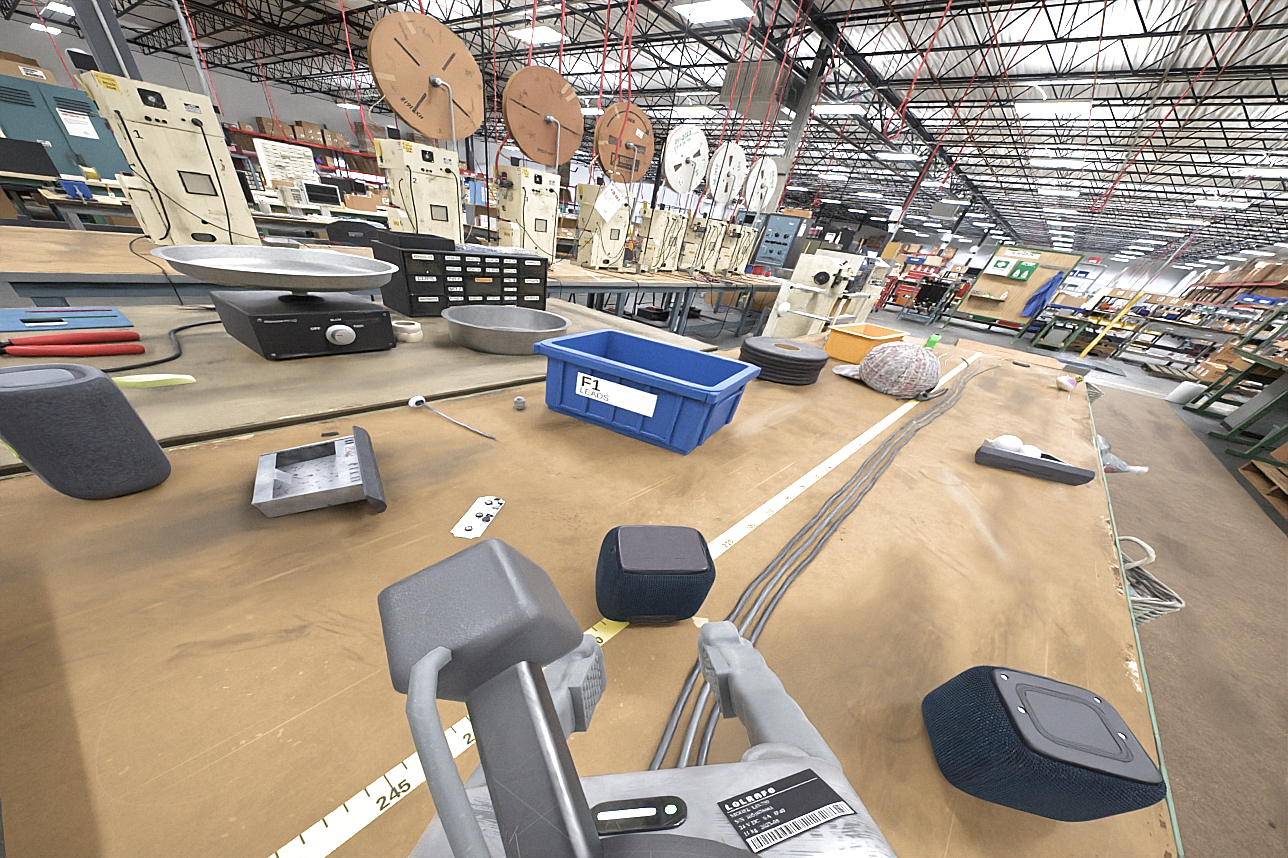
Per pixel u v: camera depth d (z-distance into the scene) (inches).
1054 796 9.84
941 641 15.87
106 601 12.78
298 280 26.75
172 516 16.11
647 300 262.36
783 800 3.29
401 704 11.37
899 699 13.50
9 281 53.65
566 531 18.44
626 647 13.83
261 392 25.85
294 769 9.83
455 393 30.16
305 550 15.54
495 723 2.71
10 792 8.84
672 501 21.58
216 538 15.44
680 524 19.99
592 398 26.66
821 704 13.01
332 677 11.74
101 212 125.46
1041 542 22.95
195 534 15.47
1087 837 10.82
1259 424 164.00
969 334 332.40
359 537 16.47
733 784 3.51
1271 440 136.28
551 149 115.95
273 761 9.90
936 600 17.80
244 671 11.57
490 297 50.06
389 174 101.10
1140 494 102.76
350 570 15.03
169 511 16.31
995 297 317.57
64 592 12.85
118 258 67.19
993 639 16.31
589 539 18.19
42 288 56.56
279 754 10.04
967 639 16.13
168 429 21.09
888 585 18.21
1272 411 160.83
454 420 25.68
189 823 8.79
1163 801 11.86
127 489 16.29
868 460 28.77
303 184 165.75
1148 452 132.33
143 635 12.04
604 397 25.85
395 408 26.41
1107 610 18.74
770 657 14.24
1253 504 106.93
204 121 71.07
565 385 27.12
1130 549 79.52
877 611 16.78
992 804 11.20
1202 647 59.02
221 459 19.57
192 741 10.03
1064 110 327.30
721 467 25.45
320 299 32.23
